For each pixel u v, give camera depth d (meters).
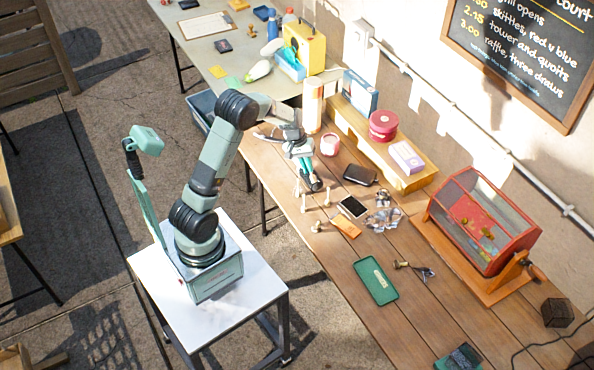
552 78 1.568
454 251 1.919
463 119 2.016
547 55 1.550
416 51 2.151
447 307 1.787
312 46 2.493
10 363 2.136
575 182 1.659
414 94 2.287
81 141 3.421
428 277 1.869
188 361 2.211
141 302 2.637
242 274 1.766
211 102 3.521
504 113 1.835
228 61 2.753
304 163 1.839
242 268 1.739
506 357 1.658
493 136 1.935
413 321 1.756
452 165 2.242
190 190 1.488
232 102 1.403
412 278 1.868
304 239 1.992
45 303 2.627
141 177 1.456
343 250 1.954
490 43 1.744
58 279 2.721
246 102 1.396
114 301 2.633
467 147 2.101
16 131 3.501
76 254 2.826
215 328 1.721
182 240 1.566
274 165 2.248
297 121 1.704
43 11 3.204
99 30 4.314
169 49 4.099
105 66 3.970
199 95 3.427
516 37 1.631
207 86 3.773
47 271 2.754
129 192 3.118
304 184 2.174
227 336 2.501
